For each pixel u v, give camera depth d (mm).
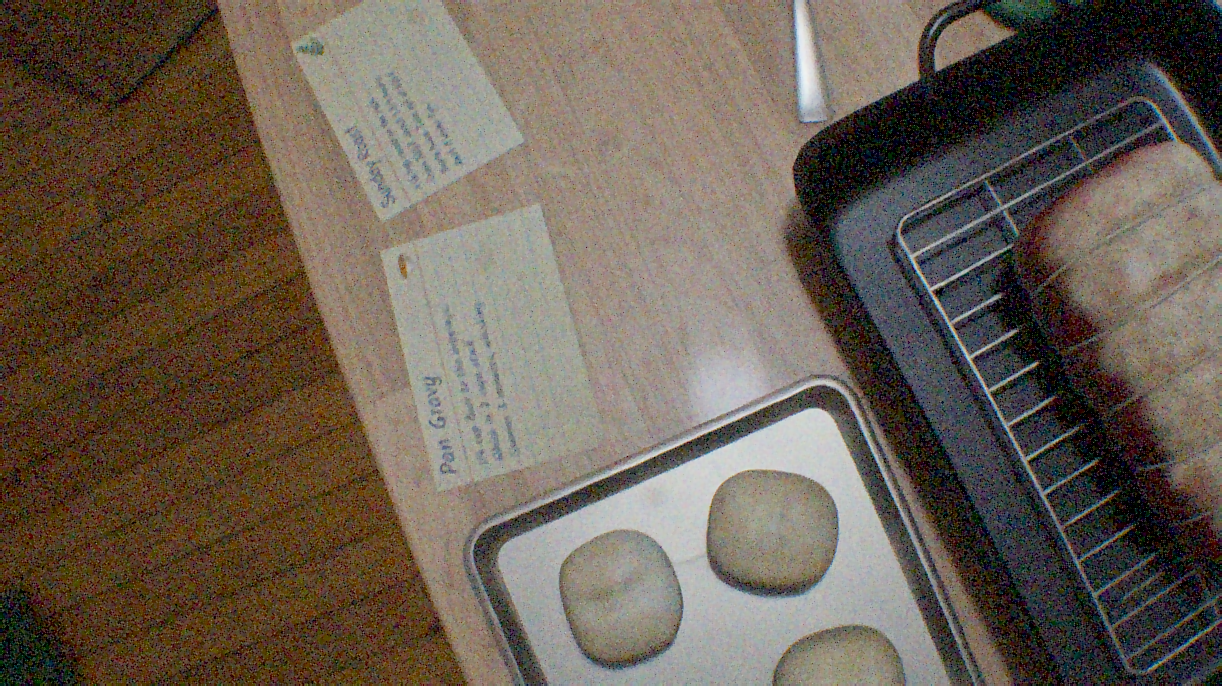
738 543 553
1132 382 488
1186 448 480
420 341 637
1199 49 586
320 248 653
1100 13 568
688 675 590
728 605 595
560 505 606
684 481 609
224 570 1552
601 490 608
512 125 656
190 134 1682
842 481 602
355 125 665
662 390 621
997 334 606
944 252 617
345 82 671
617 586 552
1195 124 617
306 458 1570
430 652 1507
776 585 562
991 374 602
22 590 1561
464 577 611
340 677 1511
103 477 1593
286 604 1535
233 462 1579
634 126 650
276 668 1520
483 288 639
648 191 642
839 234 624
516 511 597
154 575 1559
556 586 605
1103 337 499
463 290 640
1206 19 565
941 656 579
